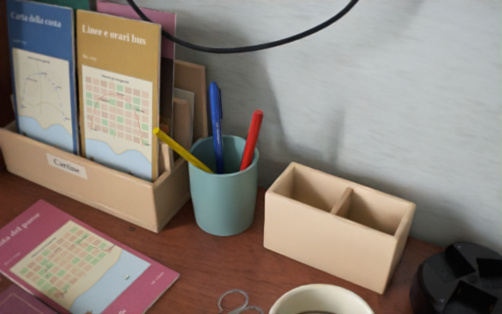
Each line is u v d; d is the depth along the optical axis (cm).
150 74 52.5
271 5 53.6
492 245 56.3
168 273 53.9
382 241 48.5
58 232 58.2
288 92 58.6
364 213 55.1
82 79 56.9
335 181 54.8
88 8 56.4
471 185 53.7
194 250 57.0
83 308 50.1
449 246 53.3
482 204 54.2
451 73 48.4
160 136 49.4
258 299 51.9
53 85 59.3
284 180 55.0
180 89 59.9
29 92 61.6
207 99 64.6
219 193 54.5
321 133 59.4
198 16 58.6
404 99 52.3
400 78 51.3
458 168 53.4
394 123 54.3
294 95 58.4
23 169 65.2
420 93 51.1
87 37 54.2
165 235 58.8
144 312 50.3
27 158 63.3
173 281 53.2
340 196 55.5
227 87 62.2
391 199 52.4
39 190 64.5
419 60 49.3
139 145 56.8
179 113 57.3
